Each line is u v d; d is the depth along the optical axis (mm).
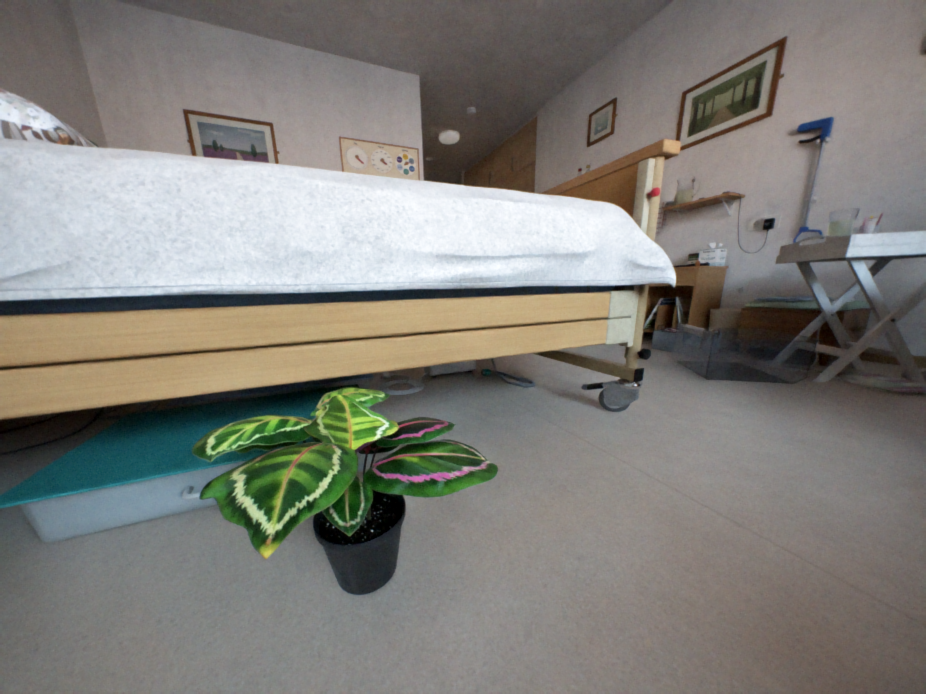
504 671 360
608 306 896
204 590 468
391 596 451
